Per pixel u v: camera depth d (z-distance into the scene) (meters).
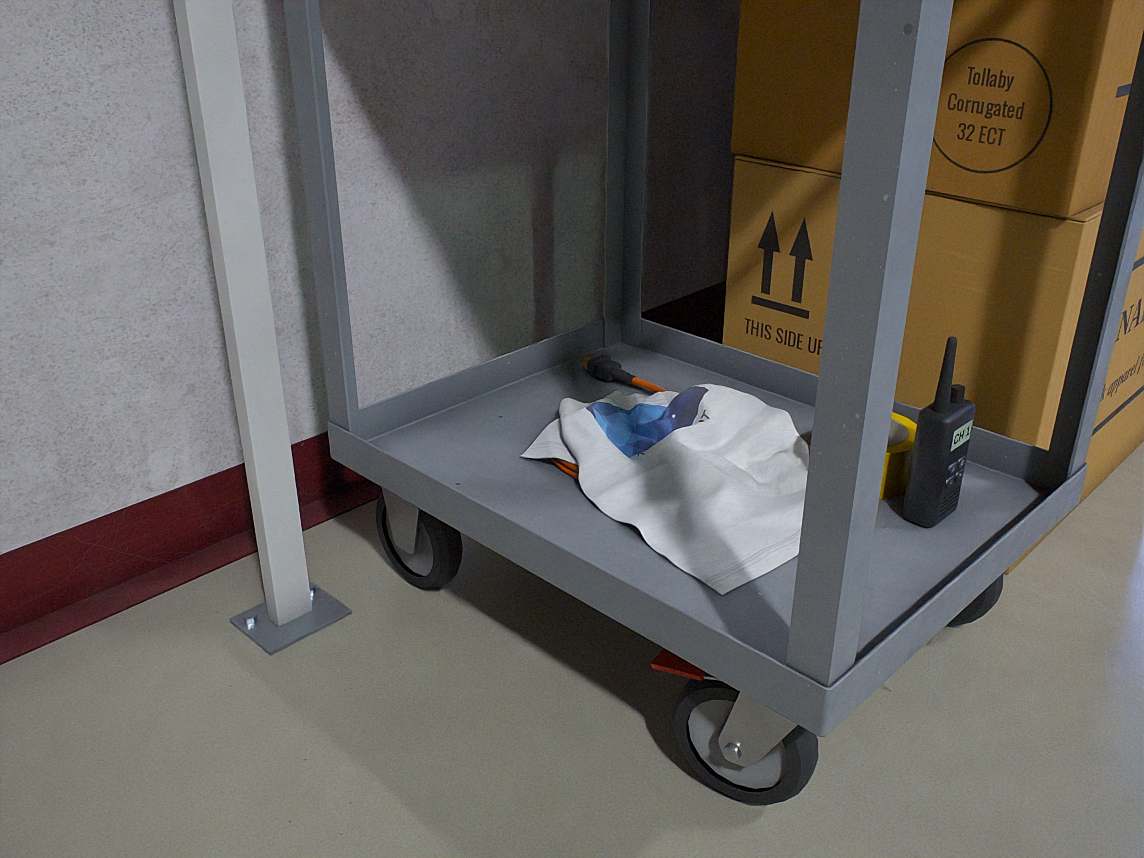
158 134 1.060
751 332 1.340
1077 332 0.986
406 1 1.217
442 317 1.408
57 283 1.035
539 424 1.190
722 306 1.867
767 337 1.326
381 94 1.232
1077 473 1.006
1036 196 1.038
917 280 1.161
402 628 1.117
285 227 1.197
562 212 1.509
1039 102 1.009
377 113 1.236
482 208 1.399
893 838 0.867
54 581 1.127
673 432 1.085
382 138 1.252
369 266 1.297
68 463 1.101
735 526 0.990
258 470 1.031
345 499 1.351
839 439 0.660
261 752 0.955
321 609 1.138
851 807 0.897
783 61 1.194
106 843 0.863
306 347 1.268
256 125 1.133
